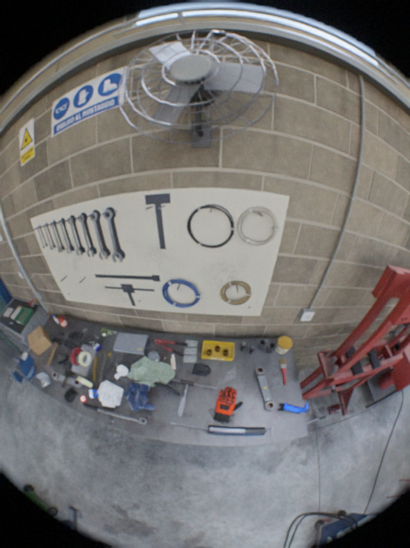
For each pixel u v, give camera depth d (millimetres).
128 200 682
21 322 996
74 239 767
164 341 1229
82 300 1147
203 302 1076
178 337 1287
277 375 1041
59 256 880
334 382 849
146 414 805
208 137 527
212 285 986
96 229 738
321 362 901
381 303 594
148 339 1253
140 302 1108
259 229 761
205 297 1048
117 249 851
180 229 779
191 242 821
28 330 1036
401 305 428
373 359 846
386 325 529
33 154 423
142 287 1020
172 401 895
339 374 840
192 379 1026
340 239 748
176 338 1279
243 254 851
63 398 735
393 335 705
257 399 914
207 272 930
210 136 524
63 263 917
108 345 1166
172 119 301
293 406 833
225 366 1109
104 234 792
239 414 841
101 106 372
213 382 1014
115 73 254
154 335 1287
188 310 1130
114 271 949
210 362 1132
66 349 1059
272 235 751
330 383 851
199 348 1219
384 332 568
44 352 974
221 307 1097
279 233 766
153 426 749
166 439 694
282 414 817
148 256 878
